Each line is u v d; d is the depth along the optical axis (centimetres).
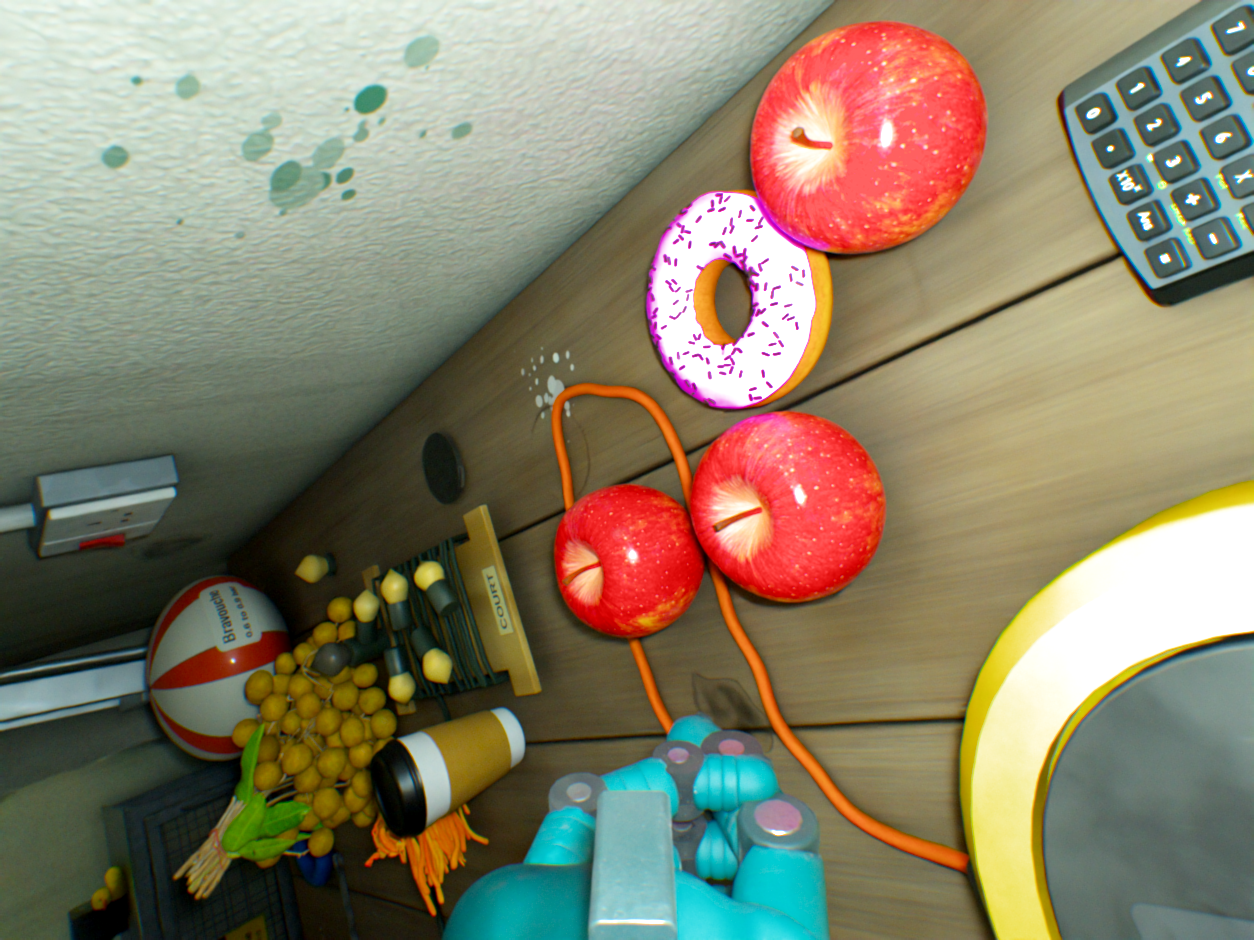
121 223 34.3
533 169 41.2
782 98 29.6
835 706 39.7
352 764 81.3
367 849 92.8
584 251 50.1
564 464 53.5
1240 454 26.4
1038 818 25.8
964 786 27.7
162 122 29.3
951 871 36.1
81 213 32.9
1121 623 22.8
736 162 40.1
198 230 36.6
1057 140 29.1
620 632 42.4
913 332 34.1
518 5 29.5
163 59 26.6
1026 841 25.7
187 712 92.9
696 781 24.1
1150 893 23.3
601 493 43.5
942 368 33.3
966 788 27.4
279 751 82.8
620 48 34.0
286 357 54.6
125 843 207.3
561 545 43.9
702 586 45.7
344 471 84.8
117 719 171.3
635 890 13.6
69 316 40.3
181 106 28.9
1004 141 30.5
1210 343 26.6
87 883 233.8
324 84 30.1
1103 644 23.2
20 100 26.5
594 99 37.0
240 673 93.4
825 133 29.7
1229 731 21.3
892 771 37.7
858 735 38.9
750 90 39.0
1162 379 27.6
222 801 257.4
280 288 44.6
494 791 67.8
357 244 42.7
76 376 47.0
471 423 63.3
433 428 68.3
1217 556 21.0
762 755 25.1
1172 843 22.7
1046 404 30.5
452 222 43.8
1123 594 22.6
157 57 26.5
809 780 41.5
